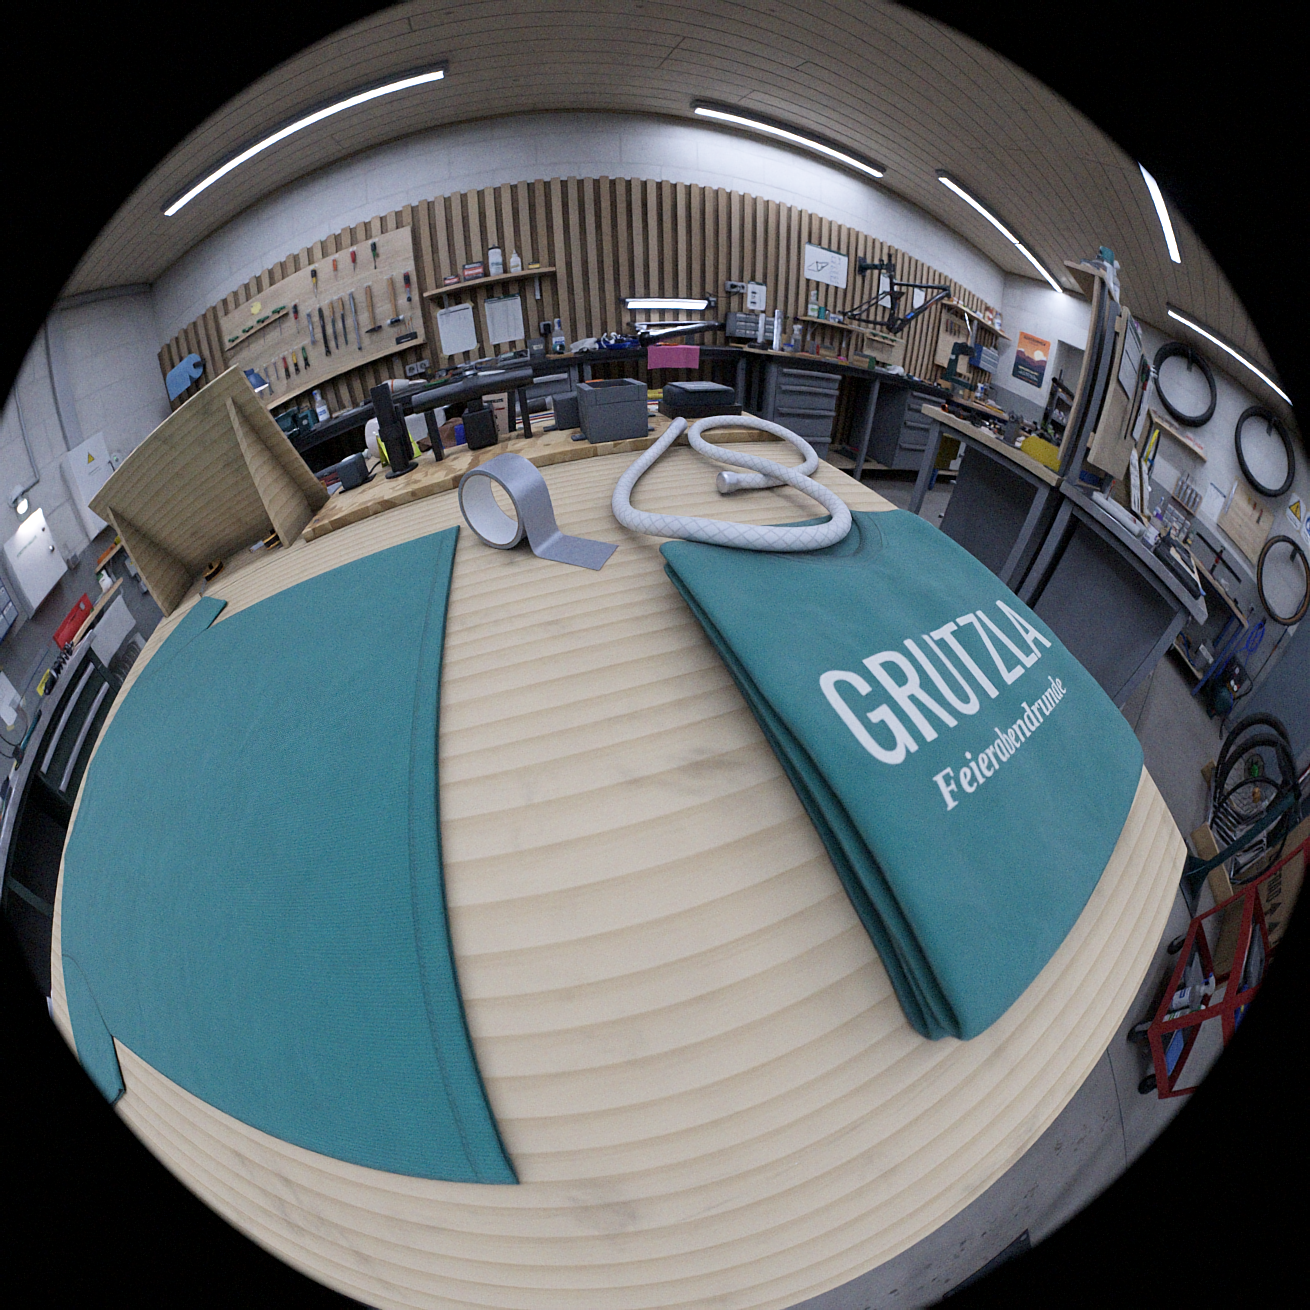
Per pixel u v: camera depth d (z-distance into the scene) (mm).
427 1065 86
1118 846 111
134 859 95
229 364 970
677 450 516
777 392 1903
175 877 105
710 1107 84
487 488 339
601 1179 60
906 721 160
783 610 219
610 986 122
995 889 101
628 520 306
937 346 2281
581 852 162
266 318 911
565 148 912
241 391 240
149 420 679
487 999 115
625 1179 60
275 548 430
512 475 289
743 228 1499
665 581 295
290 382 1293
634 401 468
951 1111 56
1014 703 167
